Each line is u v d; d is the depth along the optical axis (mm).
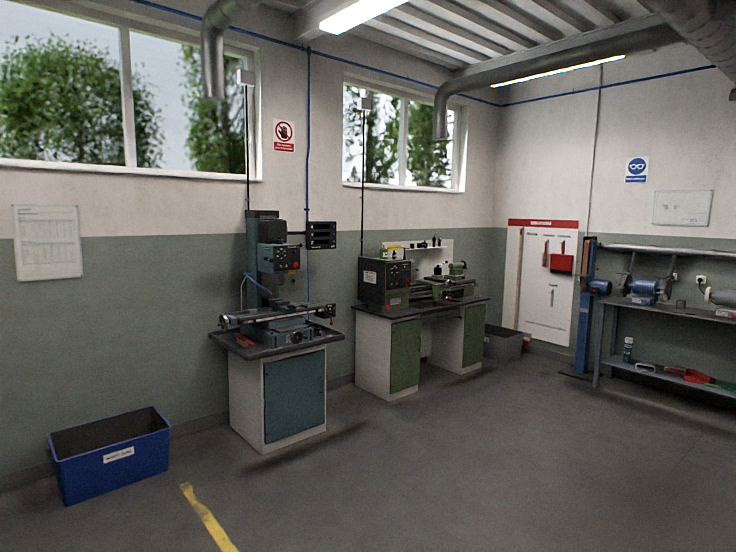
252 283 3328
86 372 2829
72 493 2485
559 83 4807
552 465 2973
